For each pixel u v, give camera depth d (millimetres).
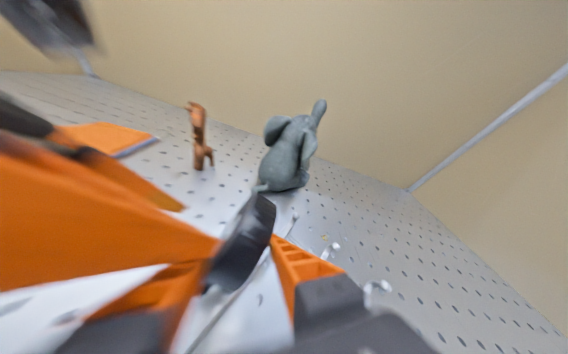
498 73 437
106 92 515
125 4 442
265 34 452
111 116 403
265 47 473
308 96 550
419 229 477
